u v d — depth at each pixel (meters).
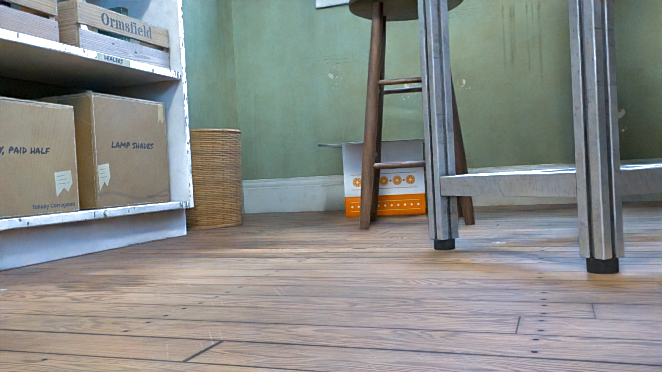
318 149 2.580
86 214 1.352
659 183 0.845
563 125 2.232
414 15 1.828
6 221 1.157
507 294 0.707
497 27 2.303
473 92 2.343
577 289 0.715
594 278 0.777
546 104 2.250
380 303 0.694
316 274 0.922
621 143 2.166
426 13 1.112
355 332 0.573
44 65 1.436
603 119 0.794
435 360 0.477
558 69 2.232
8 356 0.558
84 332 0.634
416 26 2.413
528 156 2.279
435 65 1.104
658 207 1.834
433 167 1.129
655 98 2.124
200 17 2.459
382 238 1.376
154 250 1.384
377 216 2.078
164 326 0.640
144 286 0.899
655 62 2.120
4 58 1.341
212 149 1.910
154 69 1.606
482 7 2.320
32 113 1.248
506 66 2.296
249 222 2.121
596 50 0.789
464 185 1.043
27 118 1.236
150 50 1.627
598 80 0.790
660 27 2.112
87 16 1.418
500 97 2.308
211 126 2.499
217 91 2.557
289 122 2.624
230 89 2.661
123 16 1.533
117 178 1.493
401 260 1.020
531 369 0.445
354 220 1.954
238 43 2.699
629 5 2.143
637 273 0.796
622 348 0.484
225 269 1.026
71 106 1.354
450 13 2.364
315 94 2.576
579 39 0.809
